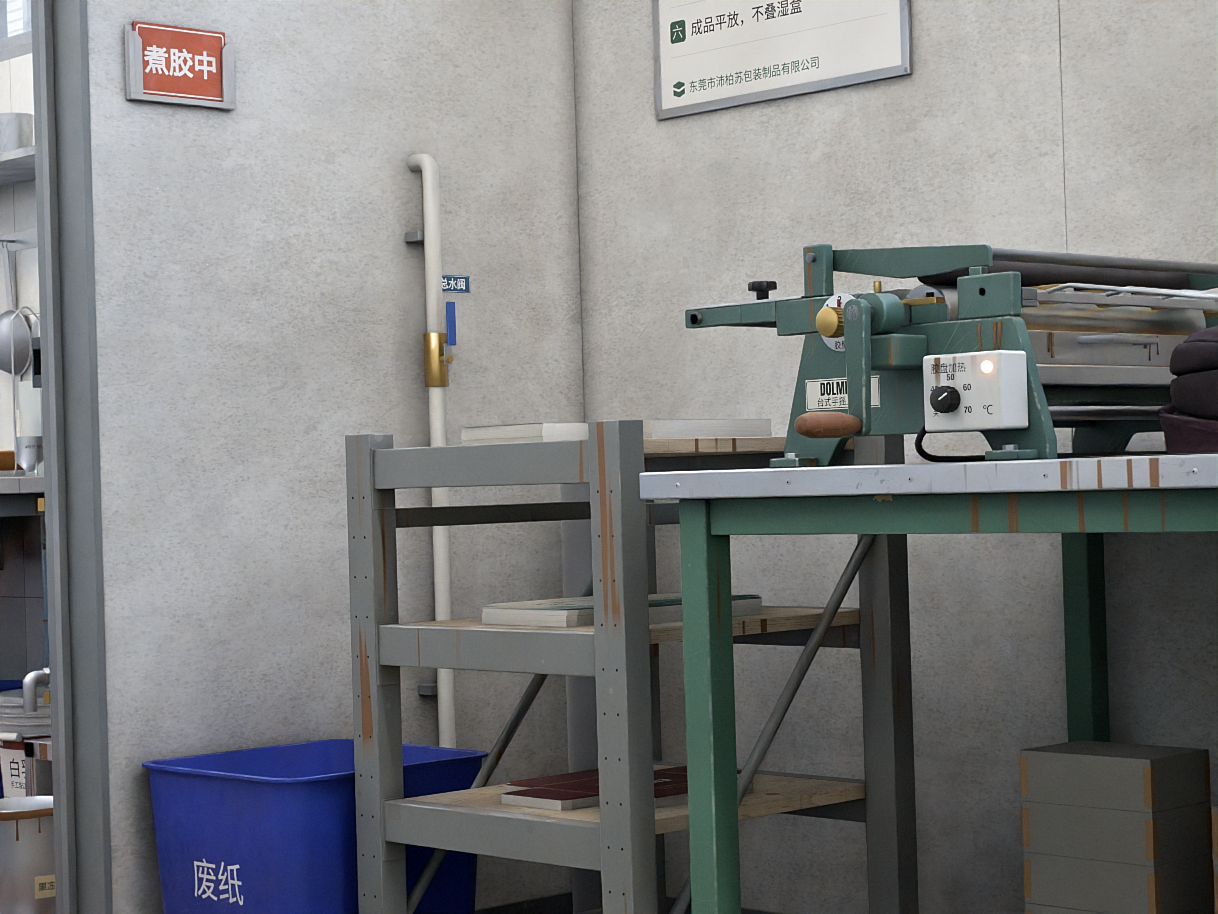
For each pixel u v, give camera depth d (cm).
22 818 379.2
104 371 324.7
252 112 342.6
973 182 329.0
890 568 299.9
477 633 286.8
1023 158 322.8
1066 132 317.8
